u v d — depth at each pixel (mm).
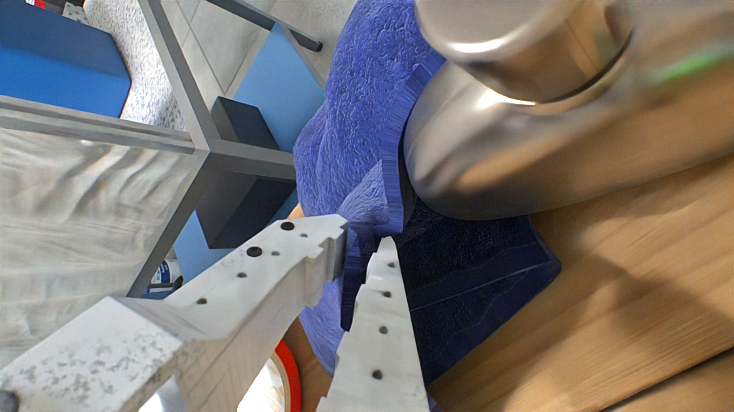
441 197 82
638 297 120
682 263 114
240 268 86
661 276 117
